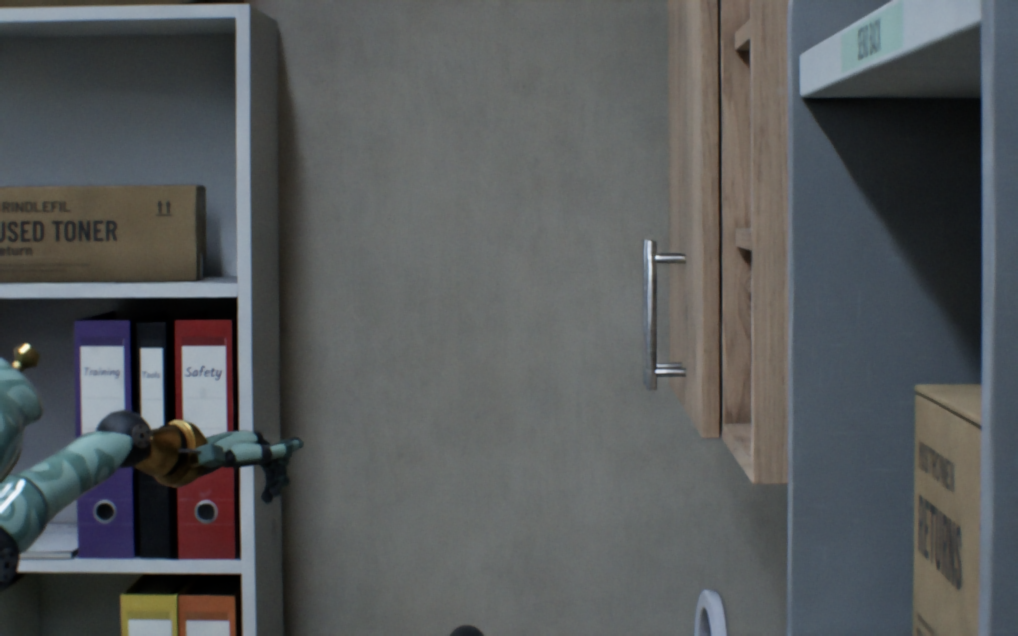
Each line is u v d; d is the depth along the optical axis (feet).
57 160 11.361
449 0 11.415
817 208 4.273
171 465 7.693
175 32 11.205
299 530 11.522
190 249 10.611
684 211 8.981
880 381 4.284
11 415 6.284
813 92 4.069
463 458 11.498
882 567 4.296
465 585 11.521
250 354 10.390
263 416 10.788
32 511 7.174
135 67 11.339
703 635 10.364
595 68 11.419
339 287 11.475
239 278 10.378
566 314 11.465
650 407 11.477
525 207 11.448
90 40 11.337
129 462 7.584
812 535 4.296
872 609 4.299
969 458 3.571
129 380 10.439
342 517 11.517
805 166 4.271
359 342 11.483
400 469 11.504
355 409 11.496
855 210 4.273
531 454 11.493
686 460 11.484
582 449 11.489
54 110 11.352
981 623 2.343
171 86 11.340
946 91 3.990
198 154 11.351
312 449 11.506
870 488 4.291
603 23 11.410
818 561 4.297
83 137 11.355
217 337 10.429
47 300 11.387
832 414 4.287
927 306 4.277
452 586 11.522
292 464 11.510
